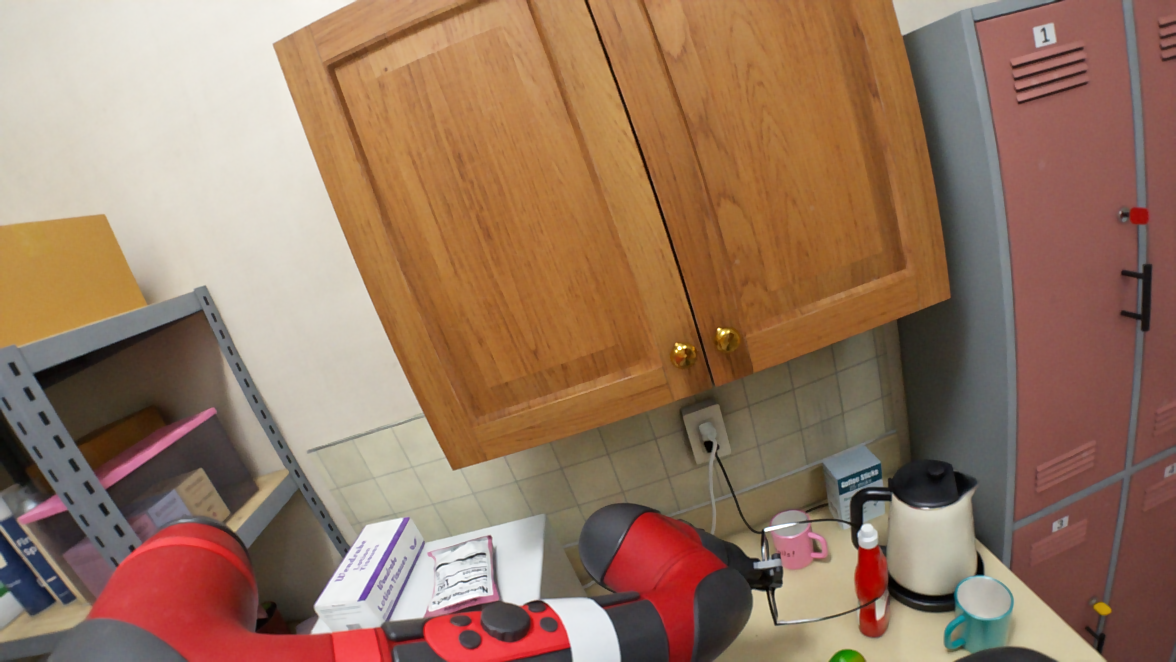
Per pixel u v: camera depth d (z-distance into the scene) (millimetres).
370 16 514
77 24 737
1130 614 828
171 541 281
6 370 483
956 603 606
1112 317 622
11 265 571
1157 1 491
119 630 192
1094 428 679
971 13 503
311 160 837
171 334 923
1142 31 503
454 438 666
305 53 522
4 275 559
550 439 668
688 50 538
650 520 472
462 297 613
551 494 1028
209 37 763
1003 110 537
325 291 907
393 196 581
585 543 478
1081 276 602
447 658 245
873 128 568
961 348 745
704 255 604
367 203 576
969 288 681
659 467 1015
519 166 572
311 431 990
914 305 627
